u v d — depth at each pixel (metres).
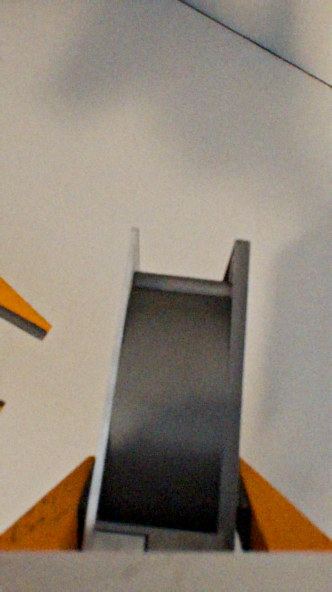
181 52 0.567
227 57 0.561
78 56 0.567
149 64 0.558
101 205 0.459
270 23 0.541
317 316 0.398
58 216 0.453
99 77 0.548
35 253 0.434
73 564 0.063
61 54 0.570
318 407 0.361
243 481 0.140
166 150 0.492
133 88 0.538
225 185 0.468
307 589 0.058
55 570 0.061
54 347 0.389
